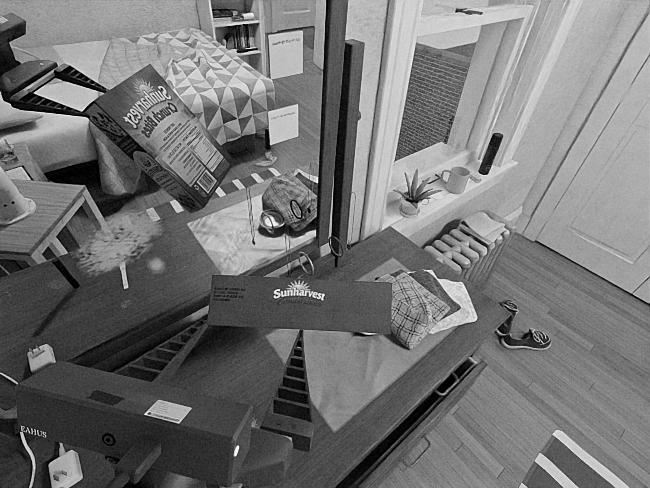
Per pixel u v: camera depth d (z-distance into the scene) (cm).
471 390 161.6
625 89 169.8
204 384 76.7
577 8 125.4
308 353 83.0
